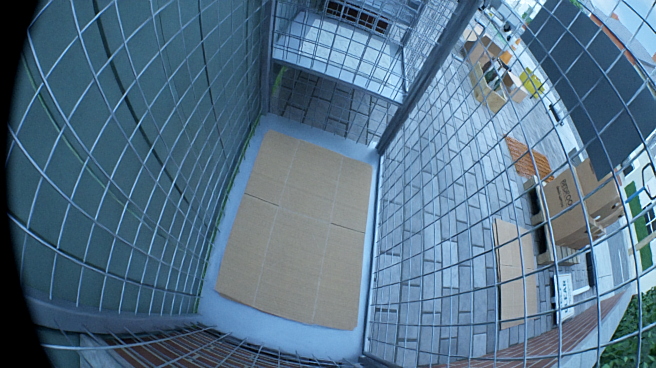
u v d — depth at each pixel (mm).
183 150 367
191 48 298
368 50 904
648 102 69
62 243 66
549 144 2190
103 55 107
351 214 772
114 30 109
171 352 236
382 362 455
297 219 700
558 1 195
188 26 263
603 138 138
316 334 581
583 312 1075
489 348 764
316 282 629
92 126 118
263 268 593
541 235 1276
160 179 302
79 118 93
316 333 583
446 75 1721
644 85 70
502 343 792
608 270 1776
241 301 531
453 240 982
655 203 58
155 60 210
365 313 660
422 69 690
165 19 199
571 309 1007
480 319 827
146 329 199
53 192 57
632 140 96
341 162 856
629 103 95
